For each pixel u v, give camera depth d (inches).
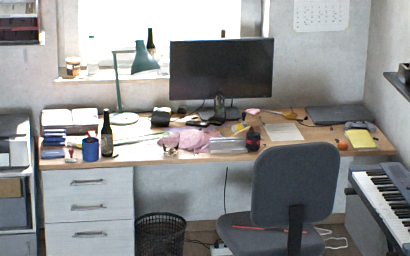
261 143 190.58
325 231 220.02
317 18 204.69
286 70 208.11
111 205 185.00
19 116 195.66
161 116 195.86
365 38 208.15
